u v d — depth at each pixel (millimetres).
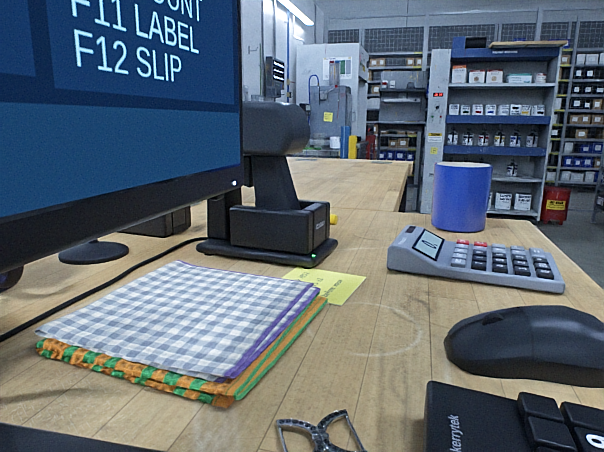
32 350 288
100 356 265
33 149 137
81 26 152
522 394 203
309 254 458
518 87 4710
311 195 908
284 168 479
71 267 452
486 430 187
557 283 387
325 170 1373
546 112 4683
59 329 285
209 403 233
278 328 299
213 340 279
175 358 257
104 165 169
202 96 241
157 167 204
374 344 302
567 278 435
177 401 238
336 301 372
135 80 184
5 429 191
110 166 173
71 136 152
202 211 737
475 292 397
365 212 744
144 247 526
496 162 5117
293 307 333
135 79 184
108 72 167
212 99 253
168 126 211
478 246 481
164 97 205
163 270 402
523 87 4697
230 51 271
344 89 3724
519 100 4907
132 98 183
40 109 138
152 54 194
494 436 184
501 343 264
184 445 206
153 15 192
